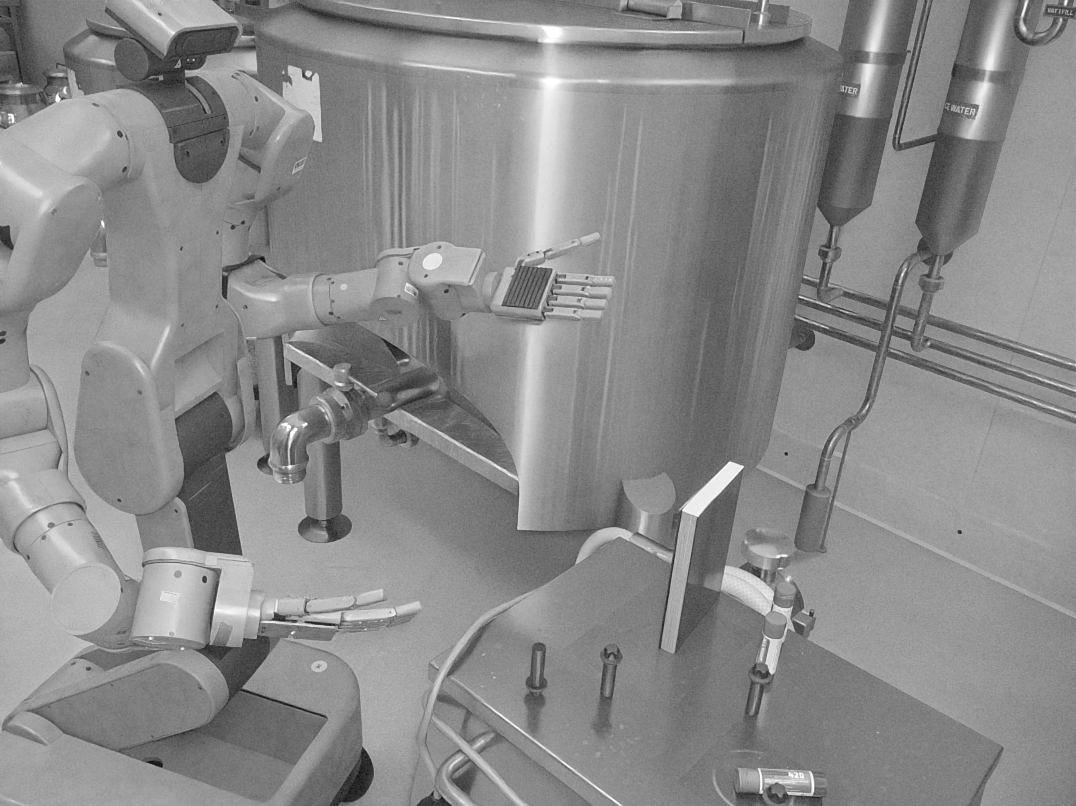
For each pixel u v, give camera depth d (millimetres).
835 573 2798
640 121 1506
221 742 1834
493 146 1515
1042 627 2636
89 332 3957
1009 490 2735
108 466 1297
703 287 1698
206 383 1356
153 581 991
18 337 1068
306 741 1755
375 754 2106
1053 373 2555
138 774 1565
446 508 2973
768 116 1609
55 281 1023
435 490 3060
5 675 2245
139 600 992
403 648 2408
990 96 2226
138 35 1057
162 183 1117
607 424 1760
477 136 1512
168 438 1263
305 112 1351
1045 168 2420
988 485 2774
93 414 1264
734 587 1394
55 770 1562
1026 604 2723
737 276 1735
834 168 2528
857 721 1115
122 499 1317
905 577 2801
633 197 1563
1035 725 2306
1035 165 2435
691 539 1116
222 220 1256
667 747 1063
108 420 1259
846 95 2446
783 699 1139
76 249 1023
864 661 2470
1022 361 2602
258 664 1582
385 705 2235
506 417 1737
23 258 959
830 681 1171
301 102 1657
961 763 1068
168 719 1524
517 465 1782
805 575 2780
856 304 2896
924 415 2849
